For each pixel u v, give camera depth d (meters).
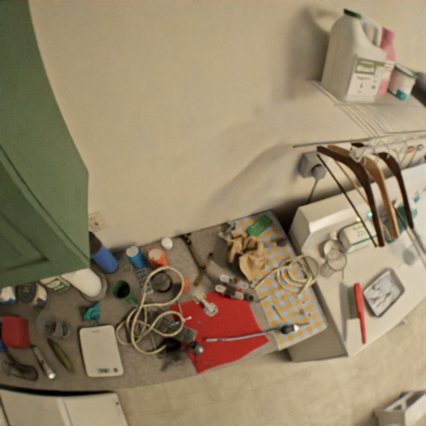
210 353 0.860
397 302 0.900
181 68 0.552
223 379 1.518
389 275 0.982
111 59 0.468
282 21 0.491
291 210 1.317
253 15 0.466
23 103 0.306
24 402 0.652
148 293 1.003
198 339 0.893
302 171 1.007
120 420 1.179
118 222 0.956
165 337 0.898
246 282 1.025
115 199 0.851
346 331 0.864
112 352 0.835
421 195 1.259
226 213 1.144
